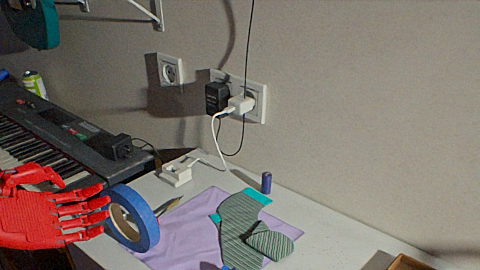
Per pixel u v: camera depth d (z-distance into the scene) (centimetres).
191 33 83.5
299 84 71.7
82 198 56.1
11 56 154.8
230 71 81.4
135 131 119.3
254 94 78.8
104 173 90.9
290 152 81.4
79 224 55.2
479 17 49.1
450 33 52.0
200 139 99.6
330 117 70.7
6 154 101.4
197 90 91.2
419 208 67.8
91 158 96.2
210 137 96.5
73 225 54.9
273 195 84.7
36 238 49.7
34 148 102.6
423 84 57.4
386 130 64.8
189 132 101.3
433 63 55.1
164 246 72.5
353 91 65.3
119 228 70.7
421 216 68.3
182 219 78.5
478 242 63.7
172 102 99.8
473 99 54.0
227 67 81.4
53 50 128.8
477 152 57.1
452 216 64.5
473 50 51.2
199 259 69.8
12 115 115.6
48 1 105.7
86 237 55.2
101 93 121.7
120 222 71.1
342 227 76.3
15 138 106.9
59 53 127.1
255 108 80.4
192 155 98.0
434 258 69.6
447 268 67.7
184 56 88.4
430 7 52.0
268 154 86.0
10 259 166.6
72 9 109.4
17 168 48.0
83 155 97.3
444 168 61.5
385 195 71.1
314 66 67.8
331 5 60.7
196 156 97.6
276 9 67.3
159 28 88.8
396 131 63.7
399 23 55.5
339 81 66.1
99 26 104.7
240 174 91.2
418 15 53.4
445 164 61.0
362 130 67.7
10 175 47.1
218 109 83.0
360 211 76.8
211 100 82.9
